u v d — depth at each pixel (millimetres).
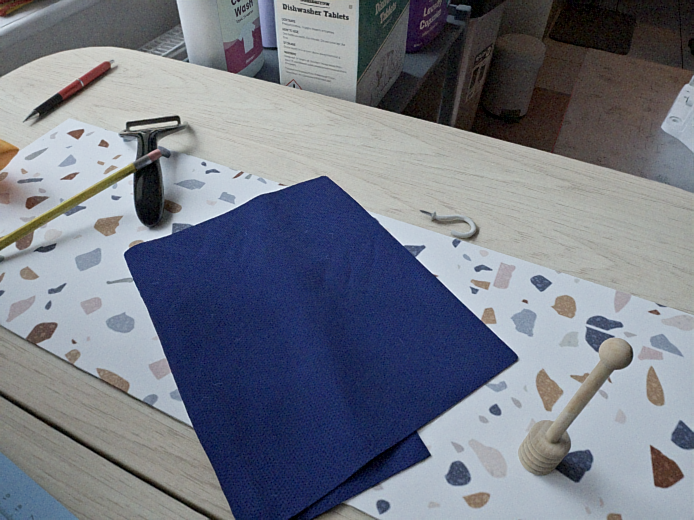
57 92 518
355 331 321
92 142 466
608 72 766
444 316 330
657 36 2477
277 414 282
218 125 493
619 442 273
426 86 1421
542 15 1824
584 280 354
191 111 510
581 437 275
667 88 736
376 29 526
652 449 270
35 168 439
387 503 251
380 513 248
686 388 296
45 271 356
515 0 1830
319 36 503
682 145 632
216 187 421
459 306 336
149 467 265
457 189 428
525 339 320
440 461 266
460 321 328
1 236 380
